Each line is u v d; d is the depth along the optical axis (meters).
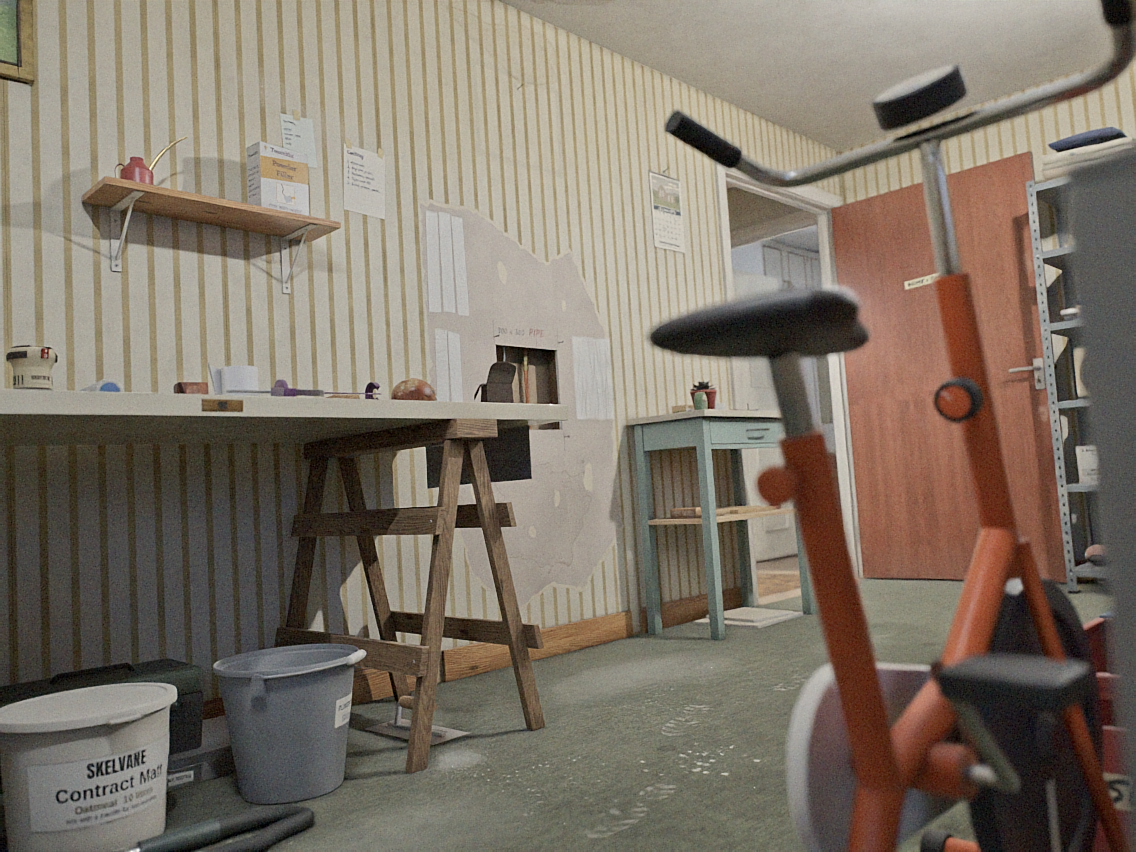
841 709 0.805
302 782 1.779
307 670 1.764
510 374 2.296
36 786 1.501
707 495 3.299
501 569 2.173
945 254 1.019
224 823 1.597
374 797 1.778
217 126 2.492
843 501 4.931
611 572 3.435
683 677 2.682
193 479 2.350
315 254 2.669
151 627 2.241
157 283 2.334
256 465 2.476
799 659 2.834
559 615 3.222
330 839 1.571
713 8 3.460
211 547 2.366
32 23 2.165
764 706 2.285
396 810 1.695
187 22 2.460
